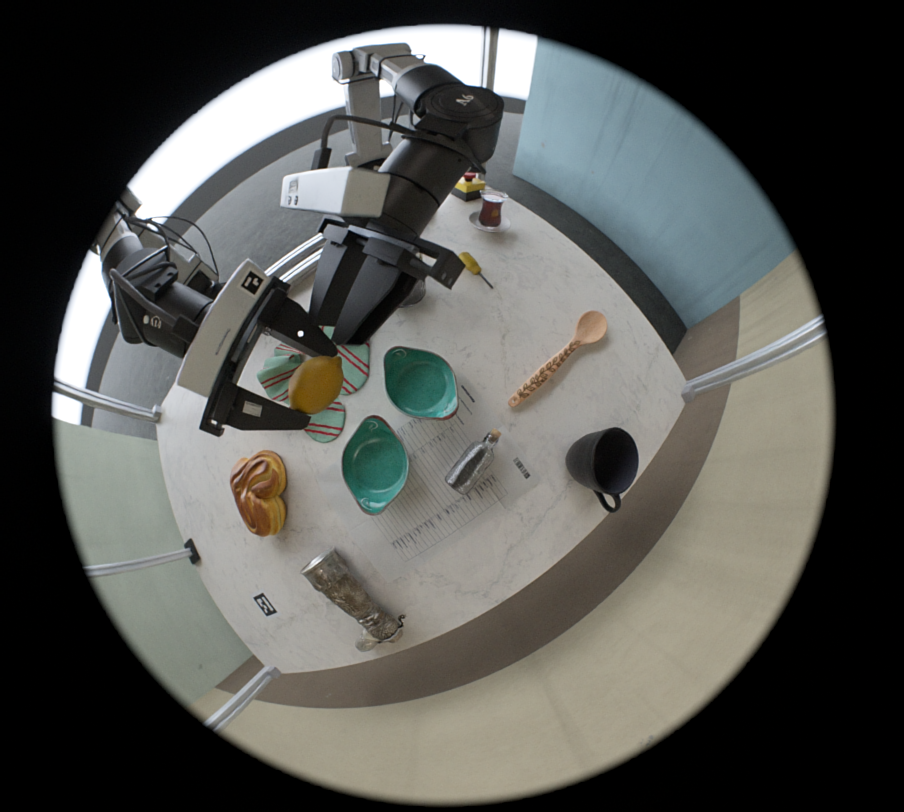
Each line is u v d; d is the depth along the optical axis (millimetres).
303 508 318
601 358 360
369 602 262
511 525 312
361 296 140
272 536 307
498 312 376
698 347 961
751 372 155
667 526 388
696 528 291
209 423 130
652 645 152
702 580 175
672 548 318
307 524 313
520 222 432
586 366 357
